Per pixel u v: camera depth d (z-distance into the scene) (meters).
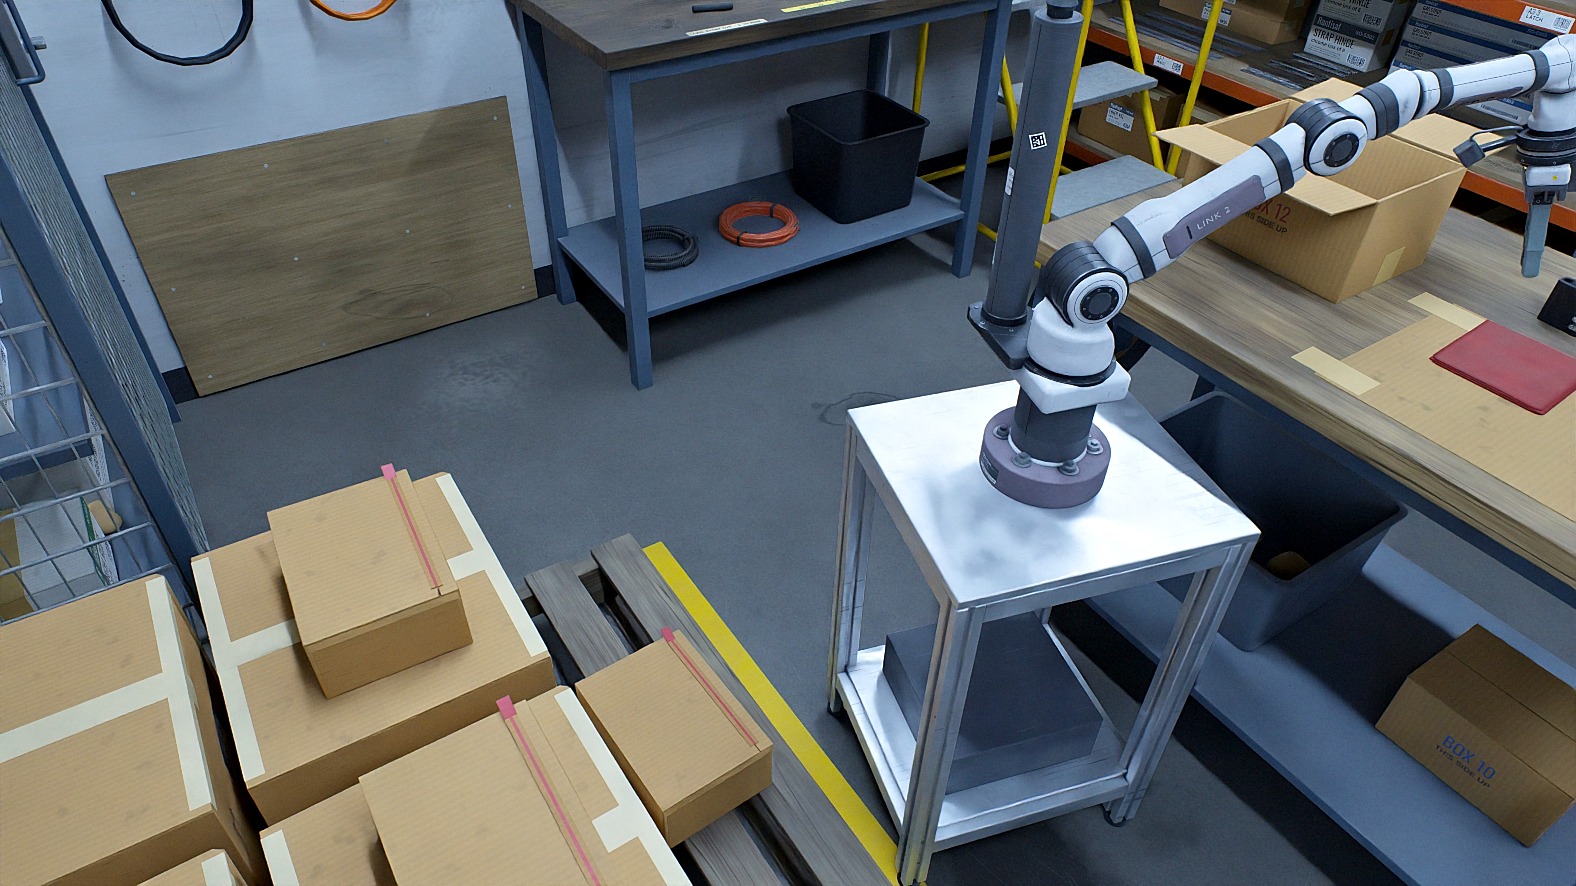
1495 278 1.531
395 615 1.339
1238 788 1.823
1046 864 1.707
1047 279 1.222
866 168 2.881
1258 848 1.736
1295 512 1.968
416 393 2.677
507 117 2.675
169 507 1.642
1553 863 1.492
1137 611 1.851
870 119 3.133
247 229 2.470
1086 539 1.295
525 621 1.474
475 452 2.497
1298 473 1.938
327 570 1.390
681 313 2.999
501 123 2.675
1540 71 1.119
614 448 2.519
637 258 2.464
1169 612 1.851
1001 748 1.592
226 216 2.428
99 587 1.793
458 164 2.672
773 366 2.800
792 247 2.868
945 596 1.247
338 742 1.314
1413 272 1.541
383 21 2.397
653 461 2.483
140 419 1.794
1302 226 1.468
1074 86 2.721
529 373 2.754
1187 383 2.774
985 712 1.639
